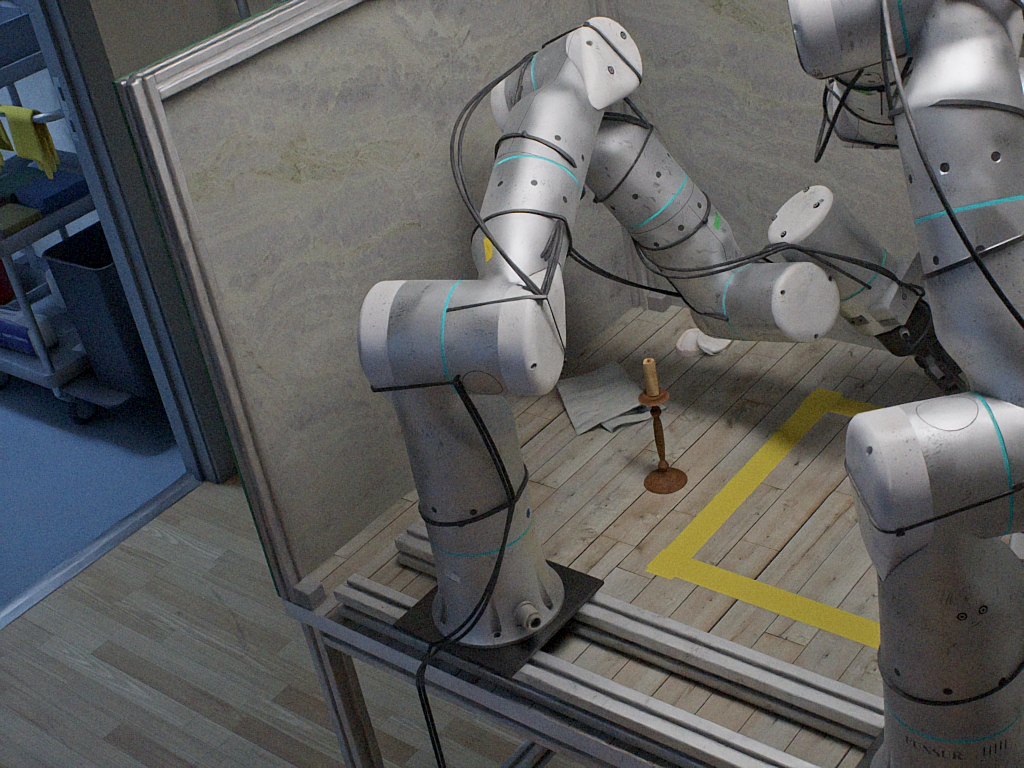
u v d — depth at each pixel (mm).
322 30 1738
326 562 1931
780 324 1771
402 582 1866
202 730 2859
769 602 1711
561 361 1528
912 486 1136
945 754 1278
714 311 1889
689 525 1862
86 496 3673
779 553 1784
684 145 2182
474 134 1990
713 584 1756
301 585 1853
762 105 2056
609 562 1827
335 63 1765
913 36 1198
